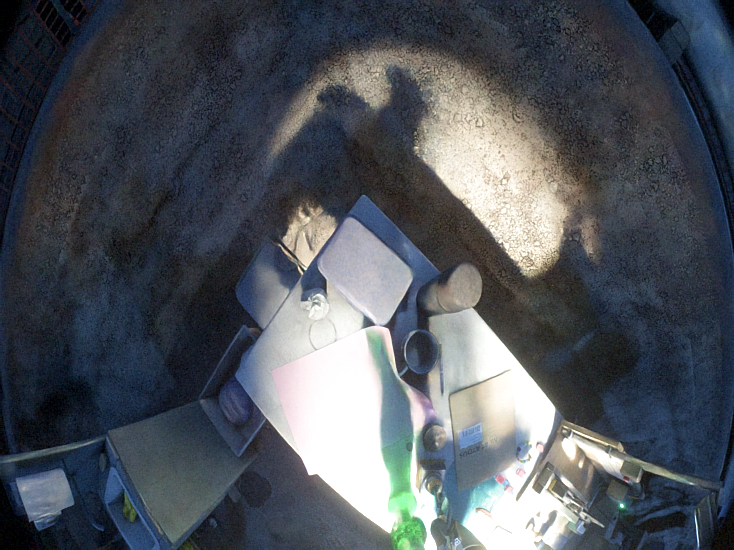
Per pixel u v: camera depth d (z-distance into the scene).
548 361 1.142
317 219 1.466
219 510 1.111
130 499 0.348
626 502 0.292
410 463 0.575
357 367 0.620
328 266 0.568
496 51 0.601
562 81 0.473
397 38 0.831
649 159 0.336
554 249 0.838
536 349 1.162
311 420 0.593
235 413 1.049
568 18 0.338
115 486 0.368
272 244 1.032
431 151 1.042
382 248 0.576
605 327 0.816
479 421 0.589
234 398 1.071
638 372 0.693
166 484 0.524
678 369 0.418
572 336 0.980
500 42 0.564
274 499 1.163
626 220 0.515
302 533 1.121
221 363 1.069
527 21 0.445
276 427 0.587
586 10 0.274
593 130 0.471
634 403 0.734
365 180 1.348
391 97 1.020
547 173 0.720
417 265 0.667
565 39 0.390
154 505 0.407
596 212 0.612
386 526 0.536
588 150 0.526
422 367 0.586
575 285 0.841
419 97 0.944
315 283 0.656
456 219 1.130
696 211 0.210
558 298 0.934
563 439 0.551
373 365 0.621
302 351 0.625
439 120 0.953
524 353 1.203
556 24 0.382
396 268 0.569
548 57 0.467
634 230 0.499
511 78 0.619
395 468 0.572
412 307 0.648
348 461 0.573
